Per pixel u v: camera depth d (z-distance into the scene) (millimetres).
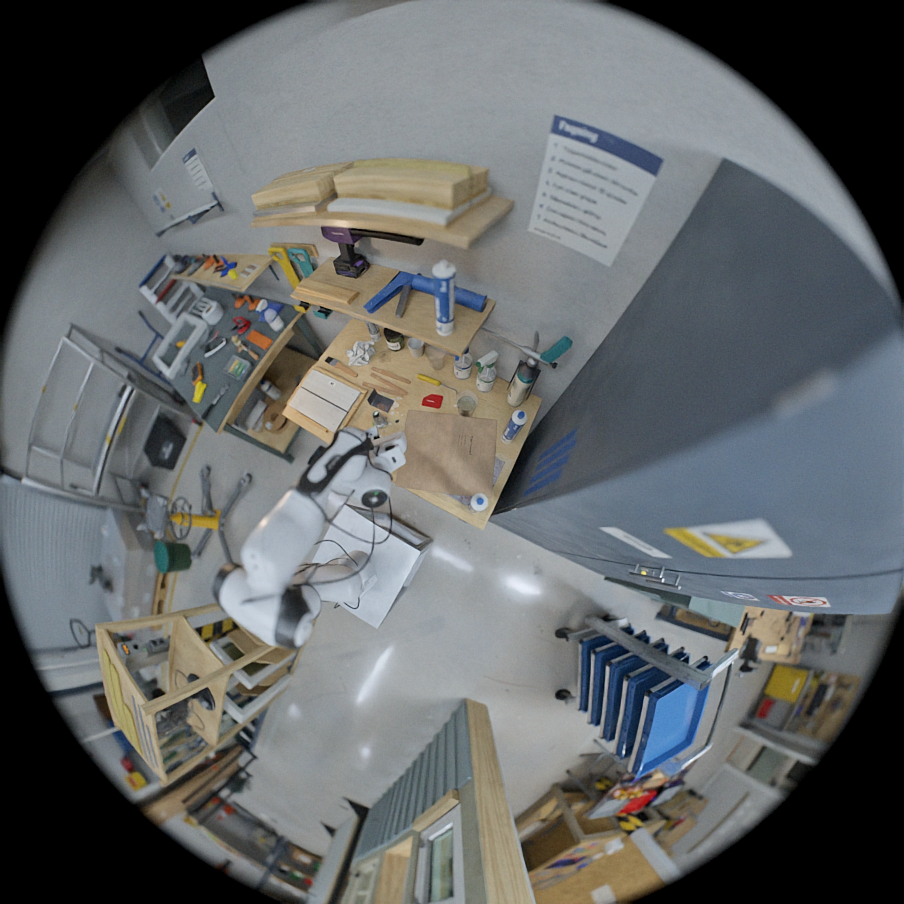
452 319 644
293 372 1937
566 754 1280
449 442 1026
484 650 1602
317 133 292
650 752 526
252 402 1746
